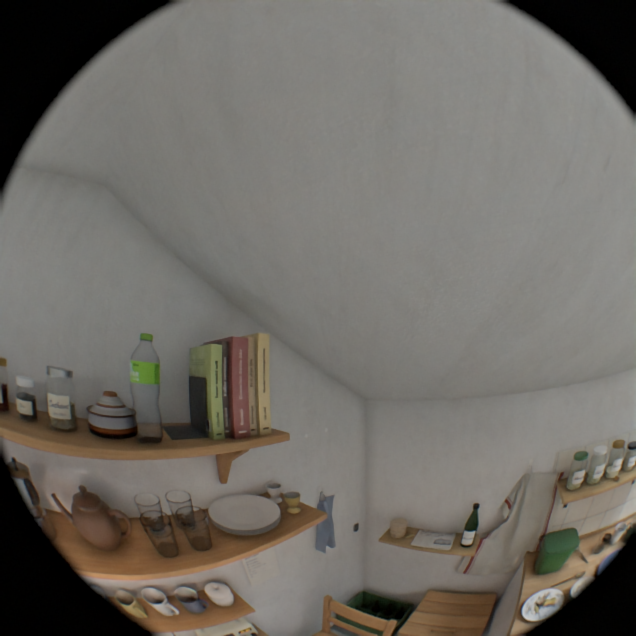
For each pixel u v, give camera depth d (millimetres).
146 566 132
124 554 123
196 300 588
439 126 197
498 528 575
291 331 739
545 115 111
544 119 117
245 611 238
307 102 204
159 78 128
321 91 188
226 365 464
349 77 166
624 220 131
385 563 883
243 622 236
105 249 359
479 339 534
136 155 263
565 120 96
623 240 156
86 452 158
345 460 1000
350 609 416
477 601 368
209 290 625
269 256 476
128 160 270
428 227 333
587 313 326
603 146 77
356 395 1145
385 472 1055
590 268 247
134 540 187
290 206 360
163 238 485
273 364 783
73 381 262
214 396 423
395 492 994
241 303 670
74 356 276
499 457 740
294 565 605
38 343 181
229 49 119
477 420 846
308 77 171
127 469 321
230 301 676
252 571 453
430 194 285
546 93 82
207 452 350
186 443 344
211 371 428
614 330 310
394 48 118
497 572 456
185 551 242
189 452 321
